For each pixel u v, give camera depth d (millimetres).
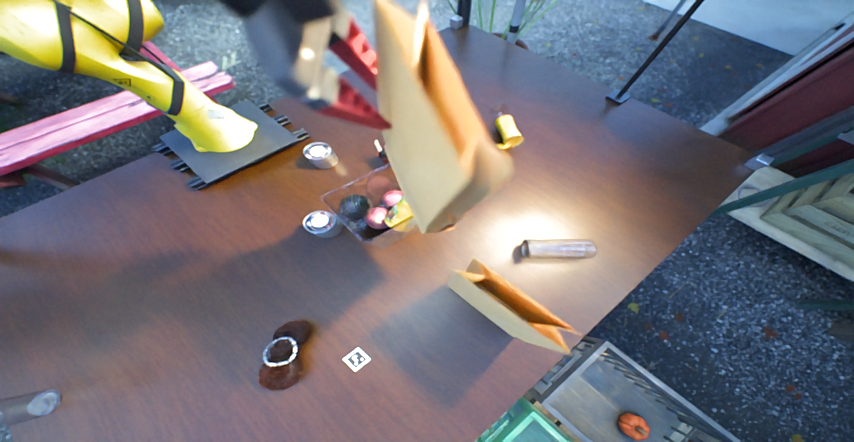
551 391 577
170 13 2343
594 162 782
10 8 389
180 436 499
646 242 673
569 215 705
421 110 193
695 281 1339
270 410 518
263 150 750
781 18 2347
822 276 1353
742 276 1351
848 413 1104
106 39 459
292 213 704
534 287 623
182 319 589
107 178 750
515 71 957
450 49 1010
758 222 1168
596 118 858
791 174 1575
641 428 638
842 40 1266
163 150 767
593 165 777
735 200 1127
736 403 1117
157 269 637
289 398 526
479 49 1011
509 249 663
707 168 774
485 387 536
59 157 1658
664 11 2397
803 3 2455
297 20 147
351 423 509
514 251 661
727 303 1289
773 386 1140
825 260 1094
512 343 571
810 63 1381
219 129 689
